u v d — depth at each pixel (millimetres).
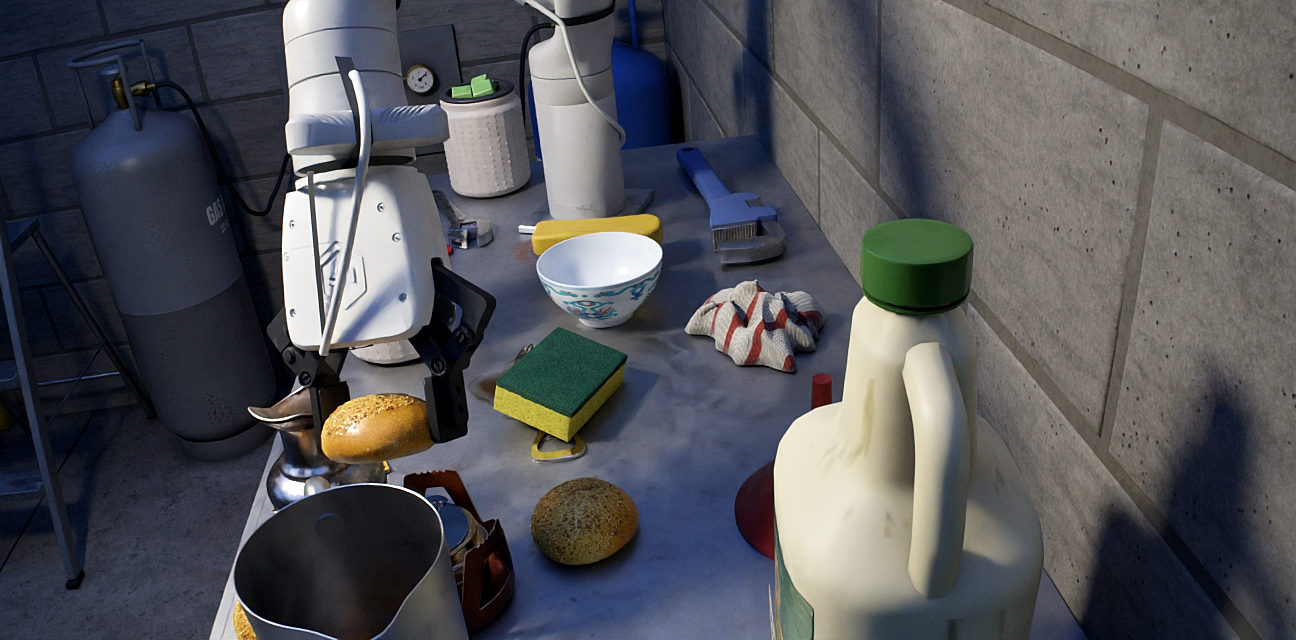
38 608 1935
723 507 705
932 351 380
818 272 1009
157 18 2144
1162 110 426
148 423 2550
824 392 634
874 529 406
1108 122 473
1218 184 390
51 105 2211
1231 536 408
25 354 1916
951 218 706
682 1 1936
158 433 2502
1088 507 549
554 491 685
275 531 467
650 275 911
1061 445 576
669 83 2111
